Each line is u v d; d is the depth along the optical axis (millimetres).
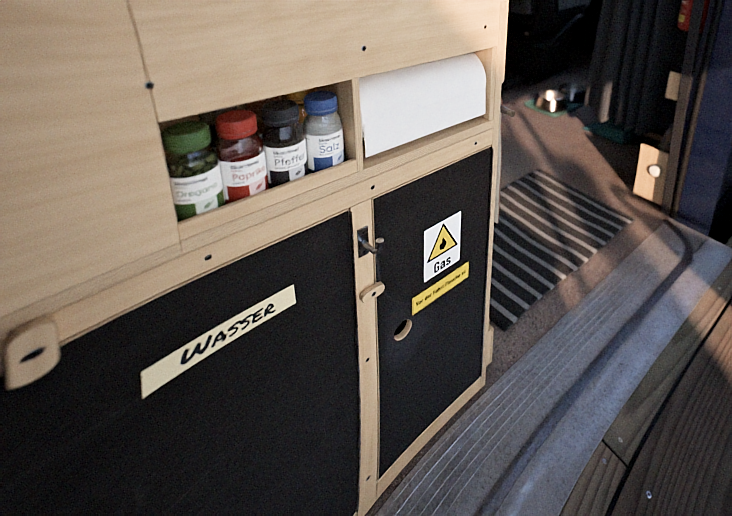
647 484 848
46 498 478
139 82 407
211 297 504
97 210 416
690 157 1448
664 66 1761
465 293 838
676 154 1466
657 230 1476
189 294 488
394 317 719
